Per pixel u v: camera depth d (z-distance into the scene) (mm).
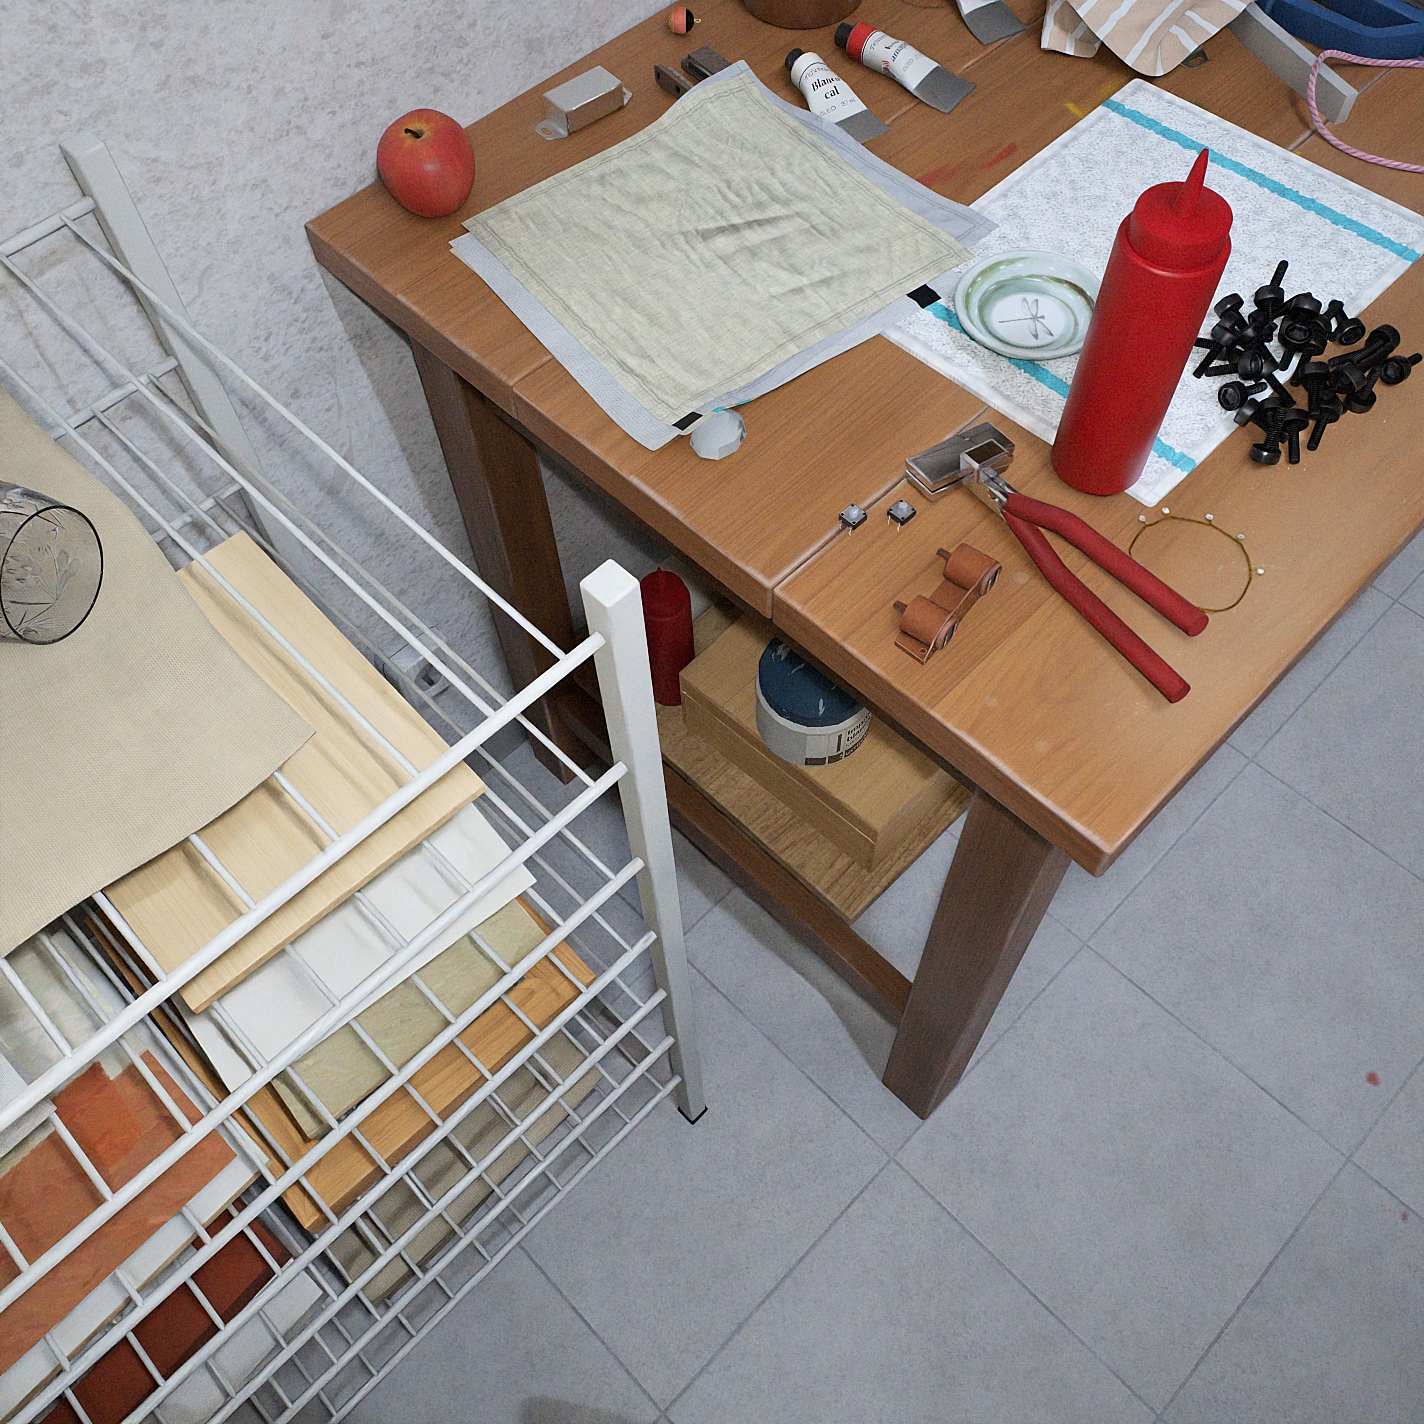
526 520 1179
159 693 582
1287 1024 1407
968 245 873
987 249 873
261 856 670
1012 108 957
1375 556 738
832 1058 1402
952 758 709
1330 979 1431
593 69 961
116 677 587
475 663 1434
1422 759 1566
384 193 929
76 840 545
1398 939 1452
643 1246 1310
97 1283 691
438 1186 1156
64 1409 864
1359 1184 1321
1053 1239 1302
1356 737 1585
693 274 869
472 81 951
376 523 1172
